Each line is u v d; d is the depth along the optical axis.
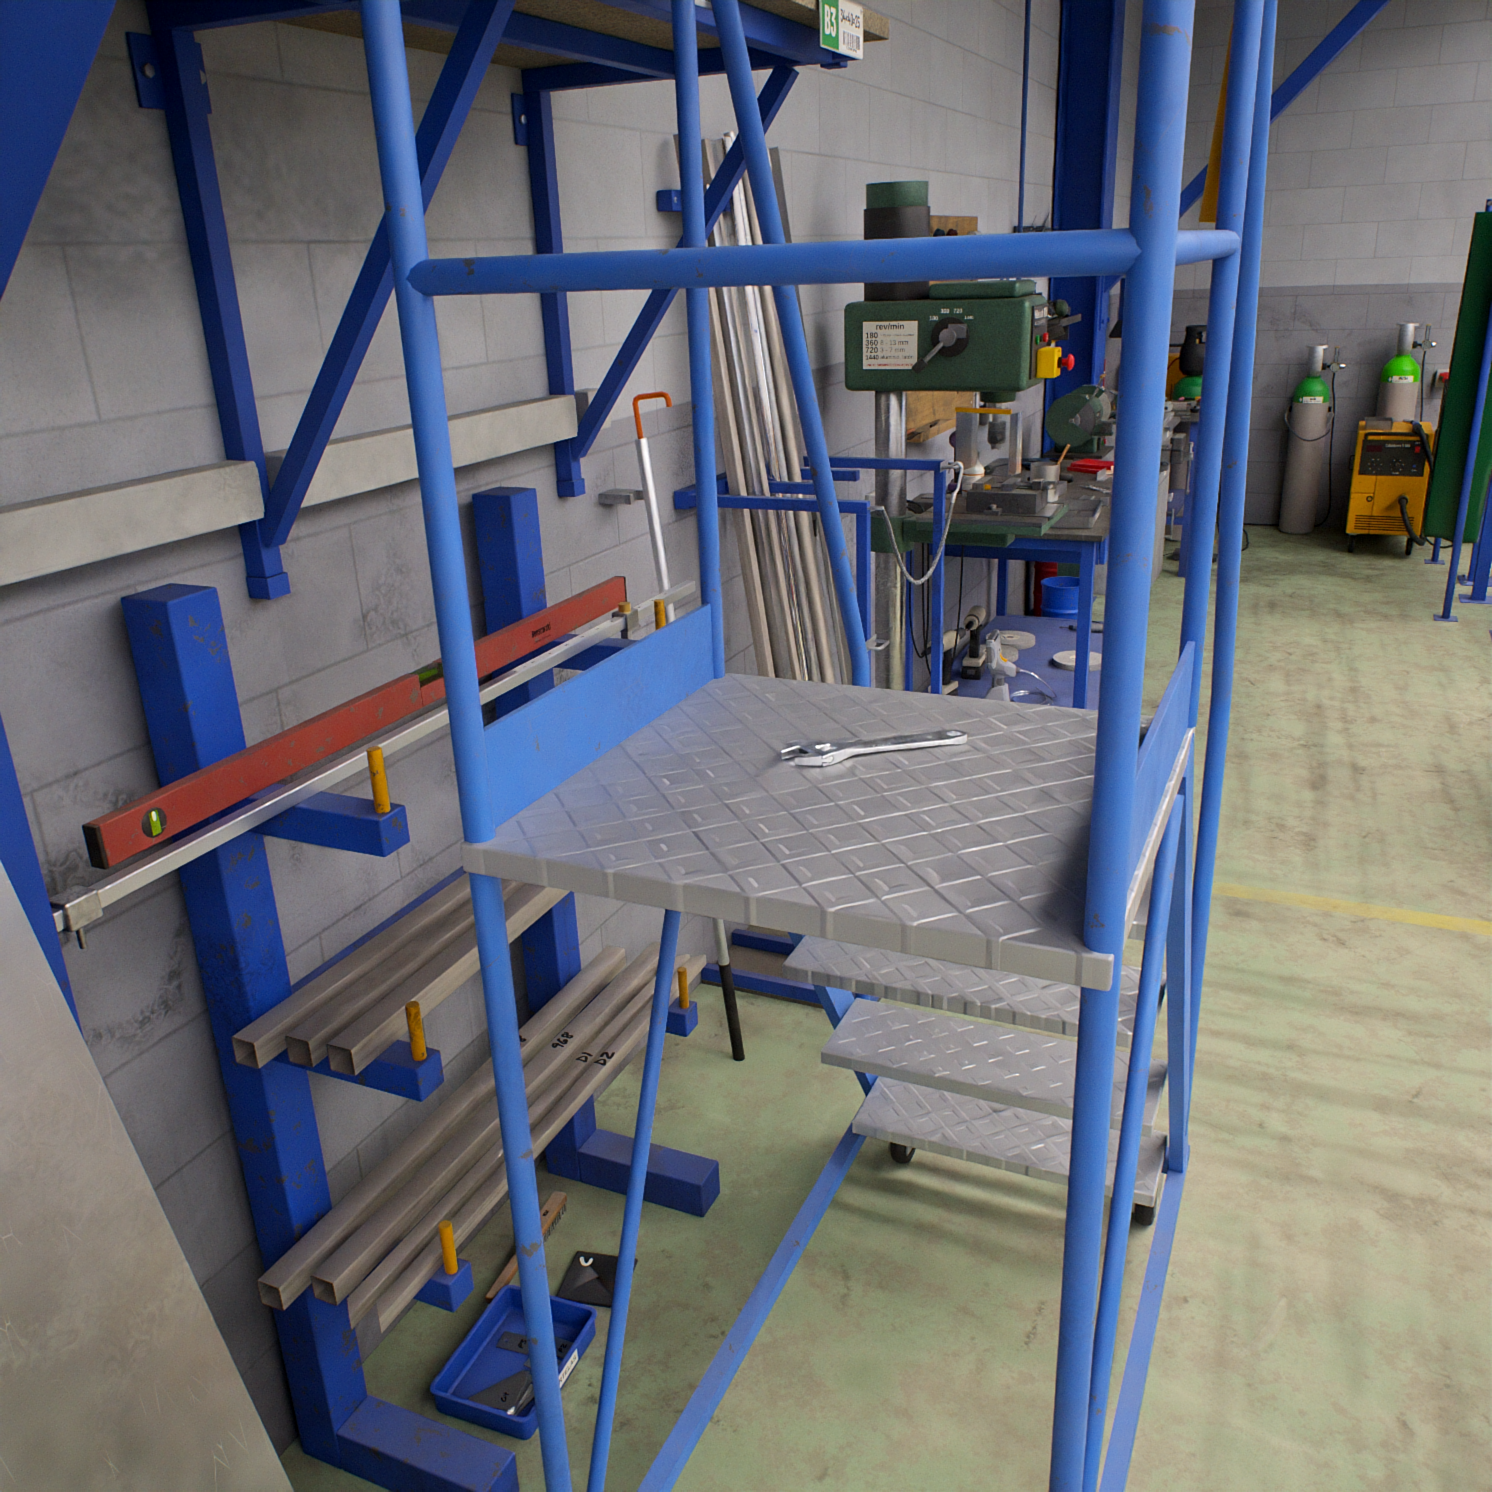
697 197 1.451
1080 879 1.093
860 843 1.177
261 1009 1.740
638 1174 1.612
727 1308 2.296
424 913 1.956
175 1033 1.750
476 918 1.243
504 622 2.224
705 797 1.291
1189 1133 2.696
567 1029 2.273
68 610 1.527
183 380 1.640
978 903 1.060
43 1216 1.149
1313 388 7.716
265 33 1.696
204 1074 1.807
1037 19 5.349
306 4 1.439
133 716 1.629
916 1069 2.106
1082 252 0.819
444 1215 1.863
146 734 1.650
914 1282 2.337
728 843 1.187
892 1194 2.557
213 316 1.643
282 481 1.691
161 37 1.533
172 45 1.531
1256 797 4.293
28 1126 1.150
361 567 1.982
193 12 1.503
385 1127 2.195
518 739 1.257
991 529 3.392
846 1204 2.535
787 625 3.040
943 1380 2.132
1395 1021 3.048
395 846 1.551
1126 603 0.882
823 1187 2.327
